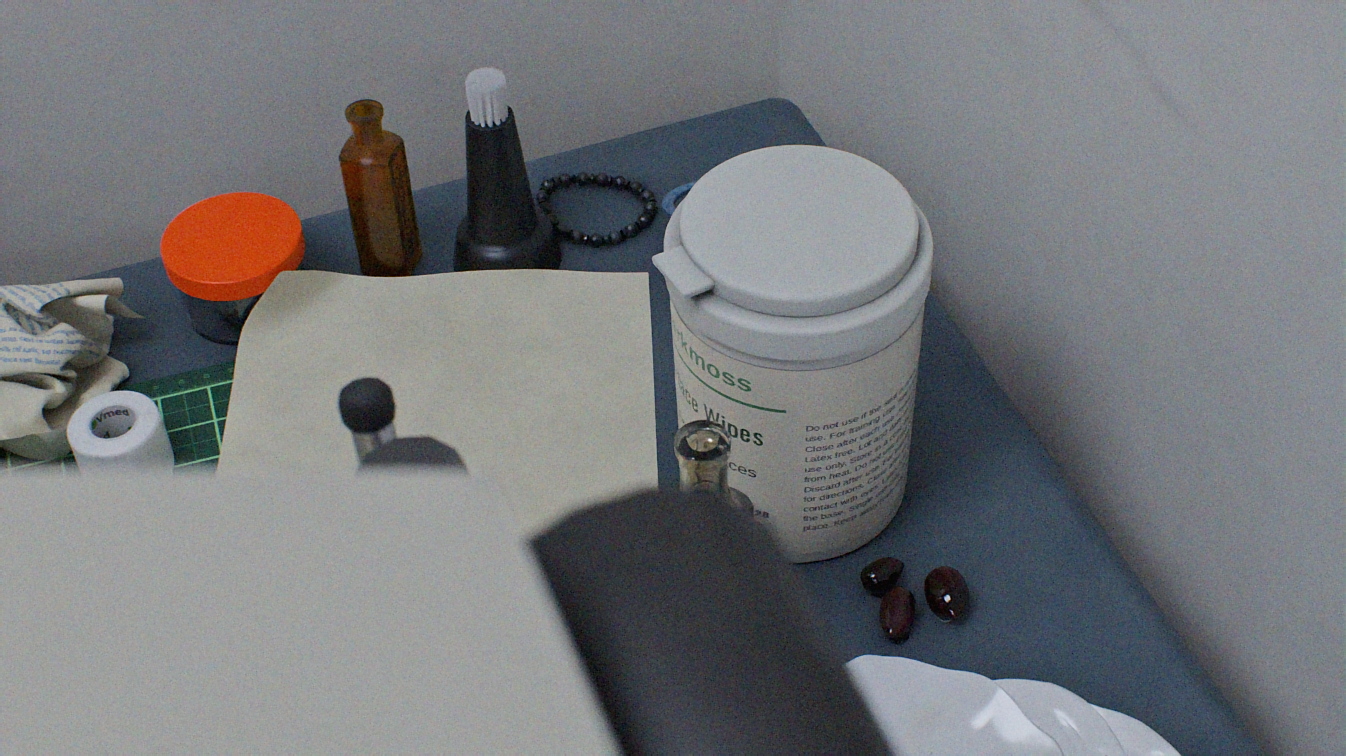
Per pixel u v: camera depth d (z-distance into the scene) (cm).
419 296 102.5
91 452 90.6
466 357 99.7
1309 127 74.0
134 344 101.3
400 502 19.5
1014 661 85.3
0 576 16.9
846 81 119.1
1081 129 91.6
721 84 129.1
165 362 100.2
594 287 103.0
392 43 117.2
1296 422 80.8
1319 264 75.9
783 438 83.0
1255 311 81.4
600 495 92.8
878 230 80.5
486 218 101.1
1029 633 86.3
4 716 15.7
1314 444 79.9
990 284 106.9
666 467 94.1
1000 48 97.4
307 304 101.3
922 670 81.4
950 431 95.3
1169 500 93.7
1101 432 98.8
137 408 92.5
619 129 128.4
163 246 99.4
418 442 45.2
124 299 103.8
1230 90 78.5
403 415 96.6
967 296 110.4
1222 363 85.2
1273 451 83.2
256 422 96.5
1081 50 89.4
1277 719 89.6
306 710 16.9
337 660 17.5
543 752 17.6
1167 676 84.5
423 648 18.0
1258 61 76.0
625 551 21.1
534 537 21.7
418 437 45.5
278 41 114.2
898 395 84.1
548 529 21.7
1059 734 79.8
